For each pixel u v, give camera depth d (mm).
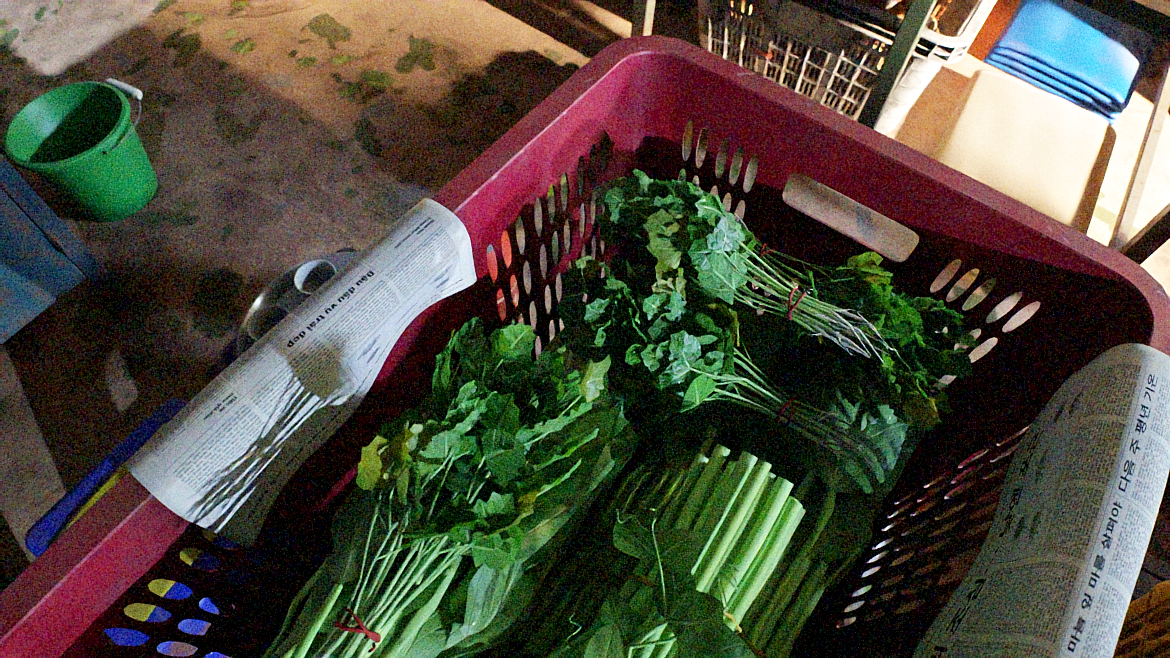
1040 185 1383
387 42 1645
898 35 1144
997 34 1758
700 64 554
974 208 490
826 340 491
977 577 407
